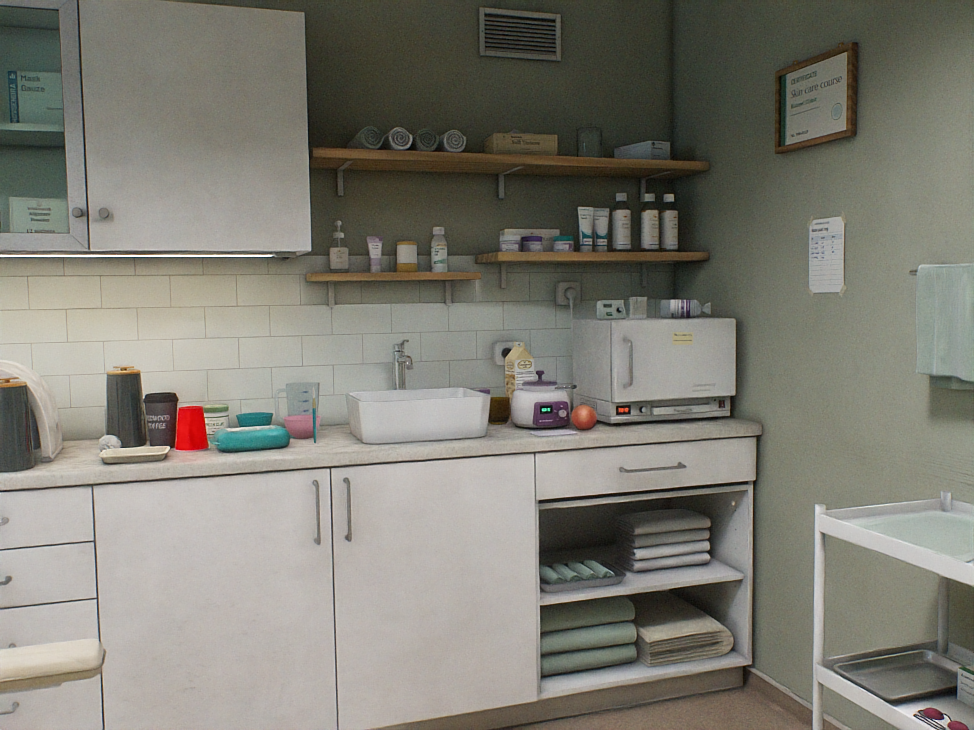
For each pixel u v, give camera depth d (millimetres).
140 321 2827
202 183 2563
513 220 3203
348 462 2501
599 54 3266
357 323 3042
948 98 2172
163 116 2519
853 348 2513
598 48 3263
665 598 3265
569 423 2986
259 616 2461
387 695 2590
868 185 2435
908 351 2323
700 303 3244
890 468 2398
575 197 3272
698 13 3185
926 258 2255
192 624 2407
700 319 2937
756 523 2974
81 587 2314
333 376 3028
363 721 2572
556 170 3105
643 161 3070
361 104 3009
